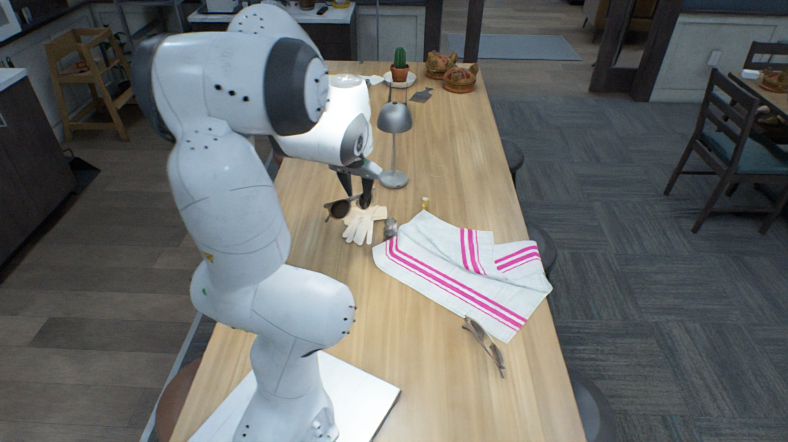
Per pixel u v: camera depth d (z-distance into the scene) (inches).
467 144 71.01
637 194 124.76
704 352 85.91
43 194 107.79
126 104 164.89
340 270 50.07
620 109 164.75
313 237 54.19
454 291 47.75
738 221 116.11
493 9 262.68
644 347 86.77
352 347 42.47
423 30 157.36
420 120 77.00
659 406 77.59
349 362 41.25
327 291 26.34
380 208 57.30
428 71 90.84
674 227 114.10
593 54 207.82
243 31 22.20
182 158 19.13
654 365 83.76
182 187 19.24
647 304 94.92
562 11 261.22
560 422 37.04
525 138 147.86
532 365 41.11
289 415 32.09
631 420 75.69
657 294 97.04
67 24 145.59
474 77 85.31
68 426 74.15
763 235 111.97
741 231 113.08
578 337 88.51
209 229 20.48
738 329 90.02
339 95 35.14
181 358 84.32
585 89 177.88
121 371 82.09
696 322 91.35
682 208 120.11
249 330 27.49
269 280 26.70
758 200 123.11
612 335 88.89
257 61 18.84
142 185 126.53
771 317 92.34
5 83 95.68
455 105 81.47
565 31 233.06
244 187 19.91
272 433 31.88
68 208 118.45
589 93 175.06
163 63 19.47
